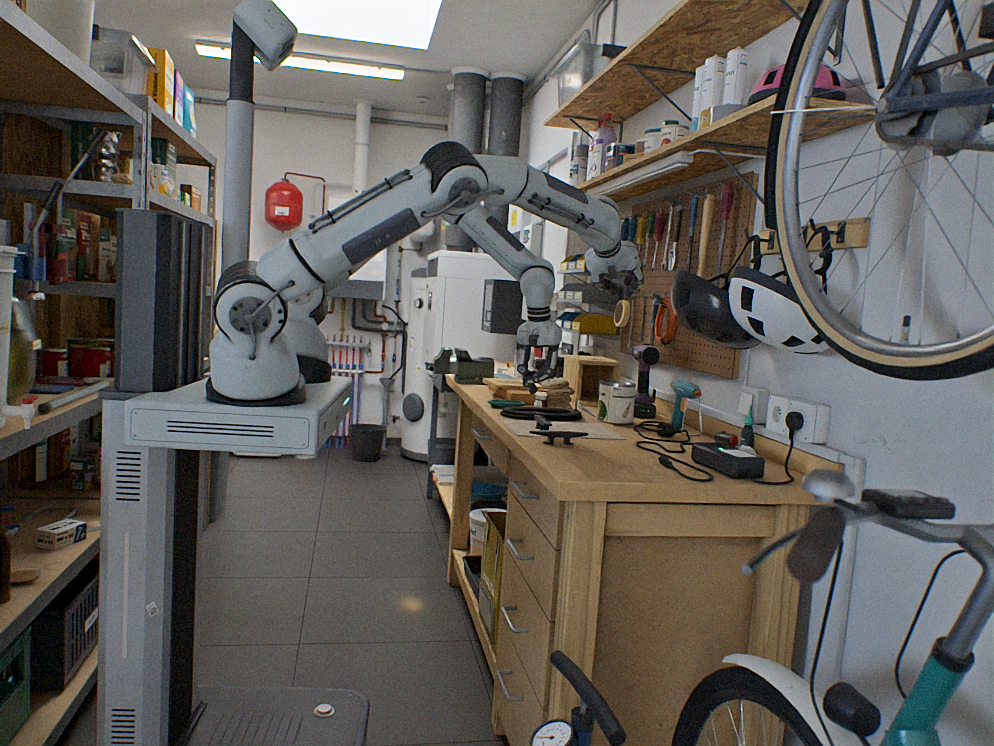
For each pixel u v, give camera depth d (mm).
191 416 1246
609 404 2168
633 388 2174
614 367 2576
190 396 1319
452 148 1240
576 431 1987
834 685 984
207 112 5416
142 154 2296
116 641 1392
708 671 1679
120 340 1353
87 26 2032
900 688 926
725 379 2069
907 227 1412
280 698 1765
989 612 770
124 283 1340
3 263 1489
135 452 1358
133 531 1373
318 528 3810
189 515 1538
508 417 2157
